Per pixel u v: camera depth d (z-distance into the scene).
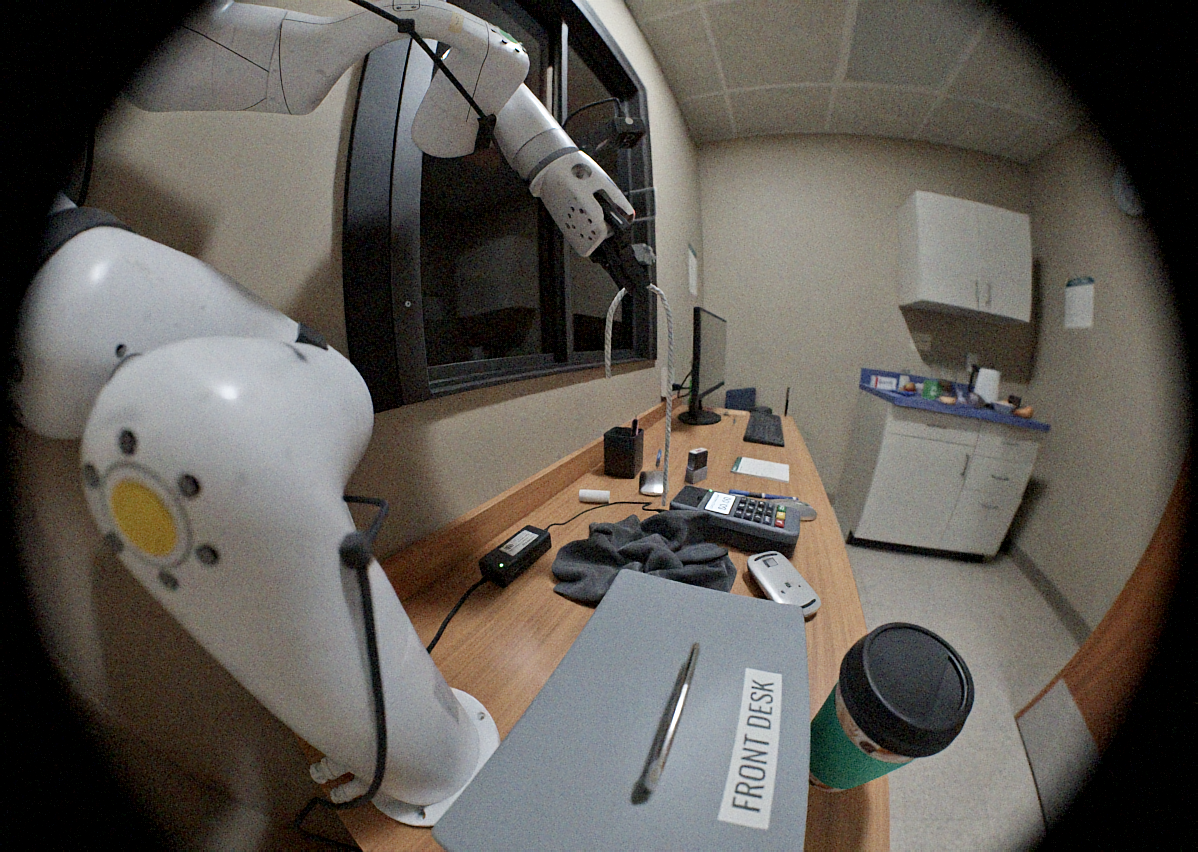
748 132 1.297
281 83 0.064
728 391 1.645
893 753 0.073
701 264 1.749
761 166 1.381
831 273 1.427
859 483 1.387
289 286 0.186
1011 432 0.741
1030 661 0.371
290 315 0.194
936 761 0.318
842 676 0.121
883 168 1.002
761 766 0.100
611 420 0.842
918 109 0.589
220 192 0.099
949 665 0.089
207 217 0.099
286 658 0.061
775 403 1.855
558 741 0.126
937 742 0.058
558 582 0.375
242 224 0.128
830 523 0.453
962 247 0.776
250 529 0.052
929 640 0.107
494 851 0.065
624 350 0.943
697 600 0.231
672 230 1.150
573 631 0.299
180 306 0.058
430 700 0.124
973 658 0.540
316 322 0.219
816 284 1.497
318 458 0.079
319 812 0.156
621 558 0.397
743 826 0.072
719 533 0.431
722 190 1.561
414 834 0.093
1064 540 0.506
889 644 0.117
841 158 1.113
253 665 0.053
